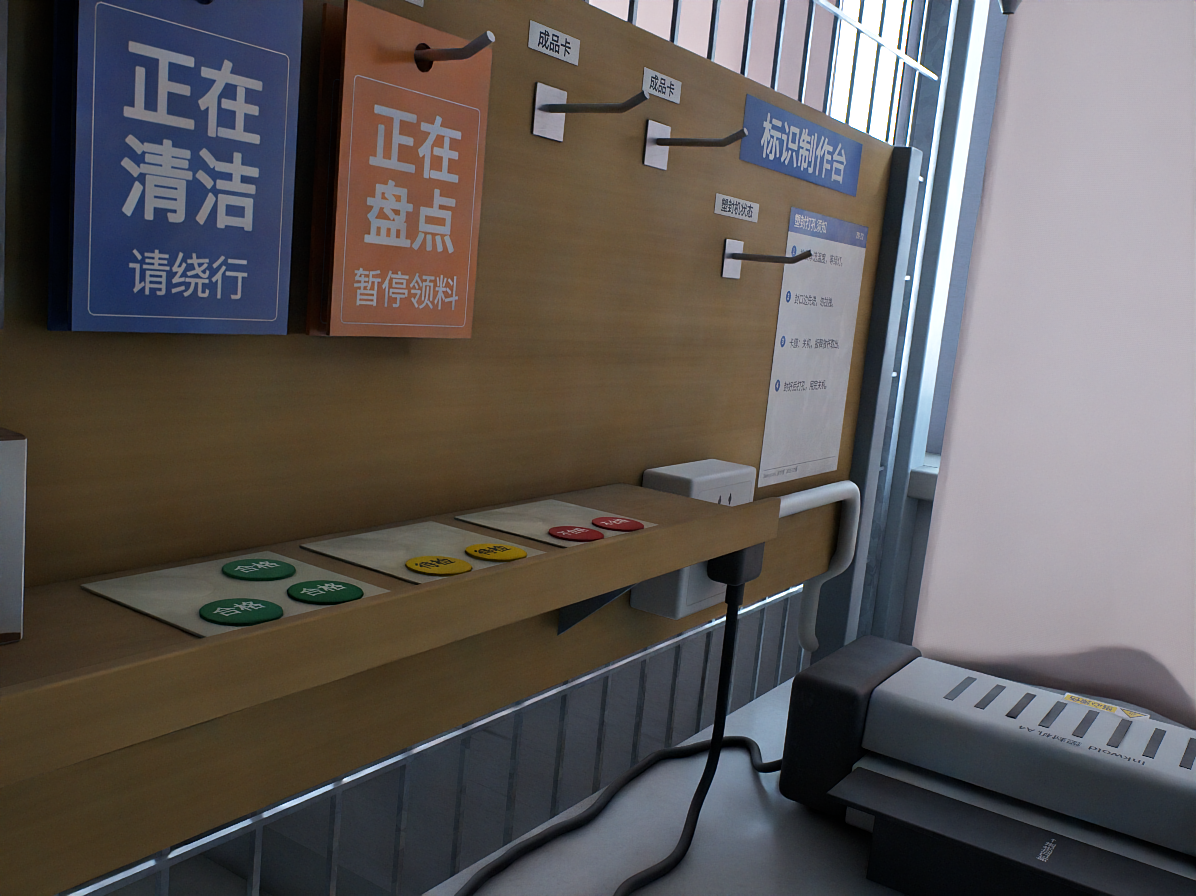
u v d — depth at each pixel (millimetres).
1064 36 976
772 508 574
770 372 782
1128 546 987
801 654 1069
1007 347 1010
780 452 818
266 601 352
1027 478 1016
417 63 438
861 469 943
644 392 644
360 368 455
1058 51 978
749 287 734
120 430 369
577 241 565
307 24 405
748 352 748
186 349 385
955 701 684
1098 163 971
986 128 1268
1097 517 994
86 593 350
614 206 588
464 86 447
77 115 316
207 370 393
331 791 552
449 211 450
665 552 486
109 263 331
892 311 926
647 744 1451
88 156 321
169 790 409
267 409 418
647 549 472
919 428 1186
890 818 618
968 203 1285
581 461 601
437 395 496
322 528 452
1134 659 993
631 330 622
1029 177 994
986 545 1030
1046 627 1019
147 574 372
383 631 343
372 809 1754
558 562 417
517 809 1585
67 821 376
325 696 469
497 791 1604
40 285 338
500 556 436
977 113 1273
